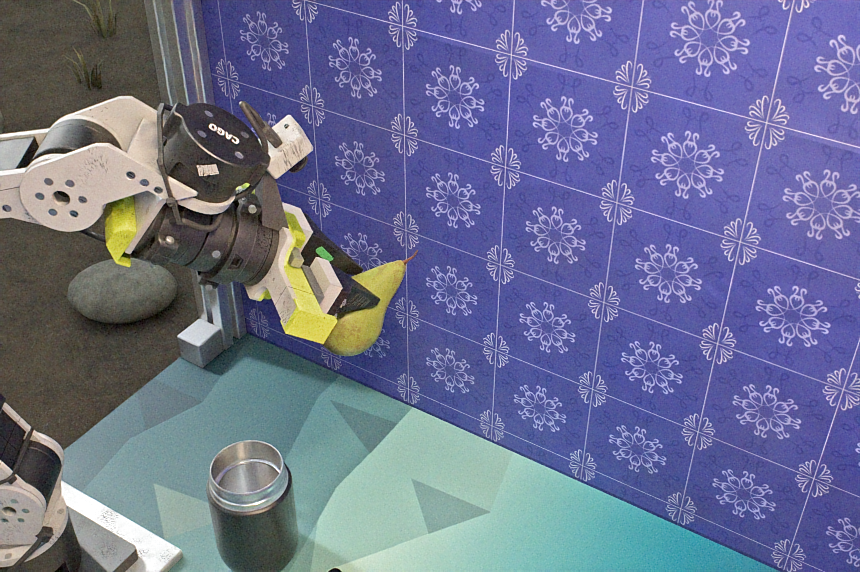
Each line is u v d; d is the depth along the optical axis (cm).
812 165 78.4
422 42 92.1
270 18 100.4
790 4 73.0
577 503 109.1
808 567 100.0
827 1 71.5
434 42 91.4
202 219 74.1
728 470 99.1
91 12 393.1
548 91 87.6
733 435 96.4
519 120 90.8
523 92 89.1
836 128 75.9
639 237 90.4
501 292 102.9
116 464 113.1
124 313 253.2
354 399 121.3
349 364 122.6
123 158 68.2
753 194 82.3
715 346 92.2
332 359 123.9
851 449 90.1
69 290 257.2
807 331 86.2
